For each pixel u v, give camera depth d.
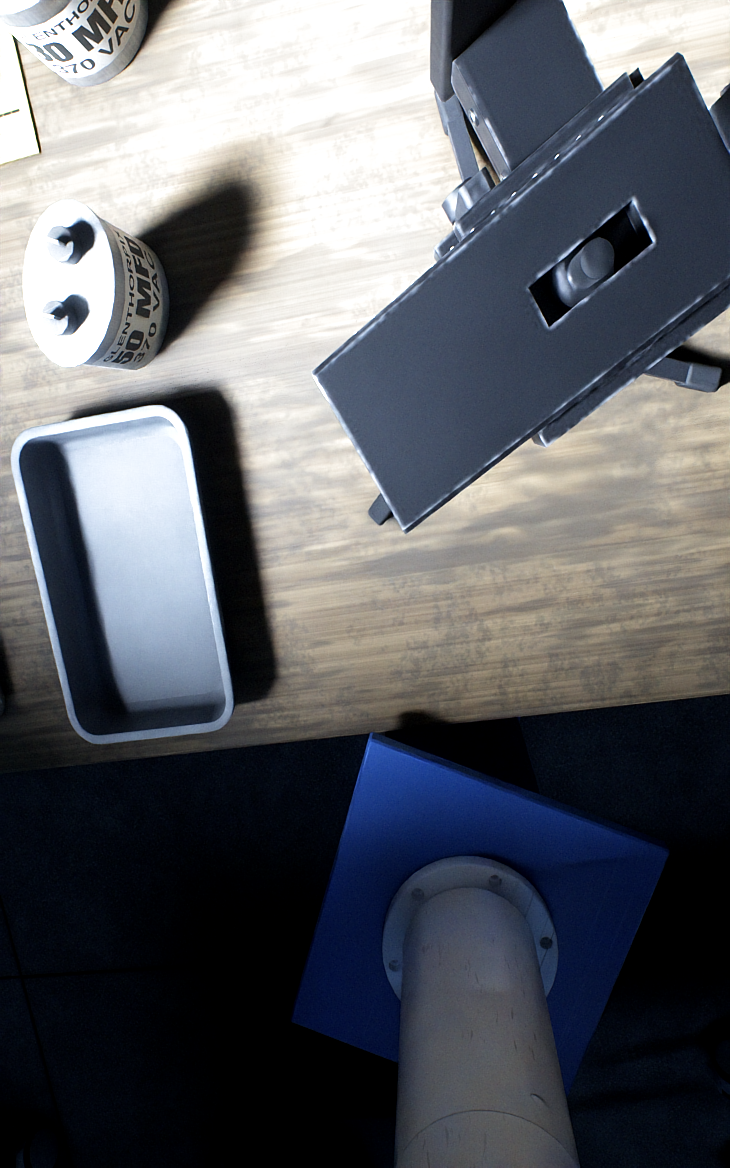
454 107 0.369
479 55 0.140
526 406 0.135
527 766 0.585
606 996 0.461
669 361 0.382
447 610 0.445
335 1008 0.486
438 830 0.446
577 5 0.365
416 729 0.611
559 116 0.141
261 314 0.417
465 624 0.446
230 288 0.415
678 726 1.374
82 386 0.438
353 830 0.453
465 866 0.439
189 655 0.467
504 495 0.425
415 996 0.385
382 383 0.137
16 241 0.423
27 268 0.345
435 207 0.394
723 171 0.123
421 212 0.395
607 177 0.125
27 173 0.413
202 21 0.385
